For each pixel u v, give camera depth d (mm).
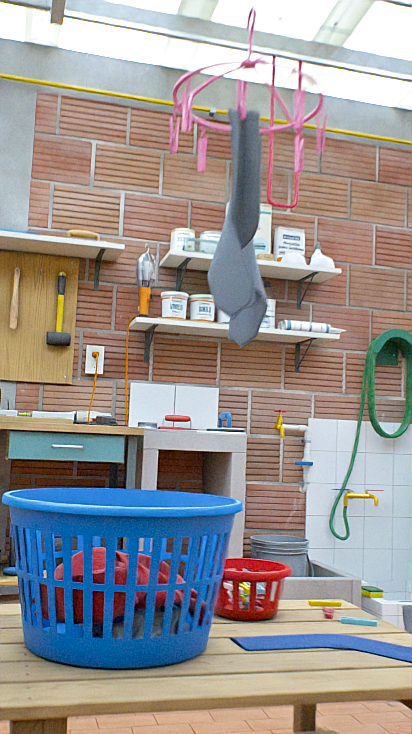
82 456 2655
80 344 3195
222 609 1477
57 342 3099
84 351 3193
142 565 1226
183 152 3397
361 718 2226
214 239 3221
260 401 3384
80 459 2653
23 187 3187
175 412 3263
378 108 3689
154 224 3326
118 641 1110
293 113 3559
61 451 2638
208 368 3332
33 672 1091
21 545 1174
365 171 3634
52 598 1128
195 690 1042
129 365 3239
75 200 3241
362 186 3623
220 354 3358
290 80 3540
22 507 1140
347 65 3181
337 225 3568
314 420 3436
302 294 3487
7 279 3118
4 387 3092
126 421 3145
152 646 1125
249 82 3513
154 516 1094
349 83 3527
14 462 3074
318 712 2261
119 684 1054
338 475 3444
